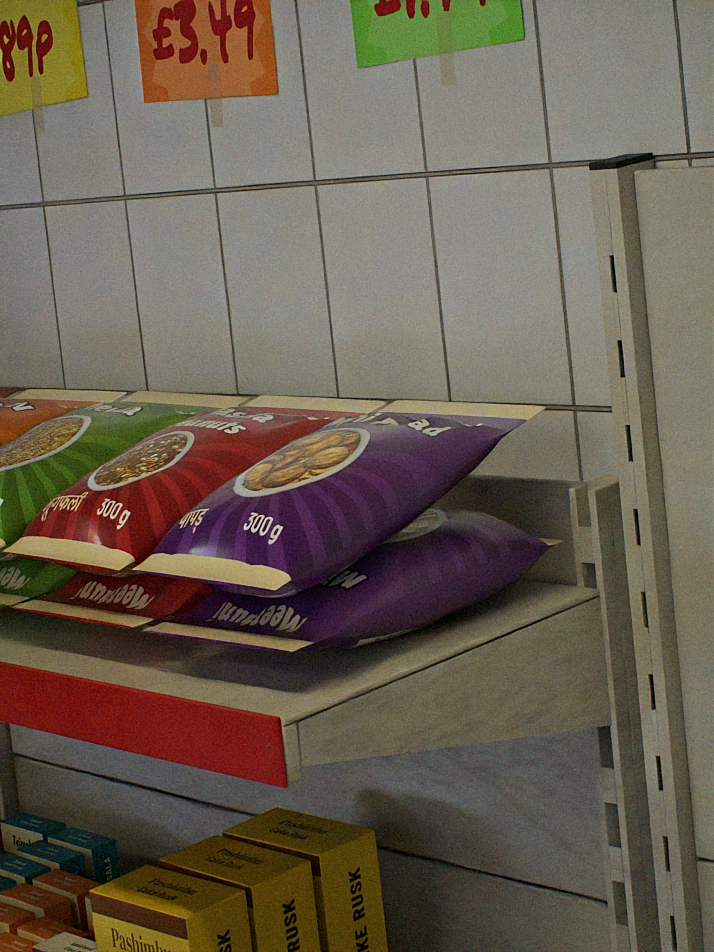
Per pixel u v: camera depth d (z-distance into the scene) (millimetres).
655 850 1942
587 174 1942
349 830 2114
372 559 1875
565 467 2015
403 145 2106
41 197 2557
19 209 2593
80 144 2485
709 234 1817
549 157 1972
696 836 1927
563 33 1937
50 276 2567
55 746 2660
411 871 2215
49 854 2459
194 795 2466
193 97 2324
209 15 2285
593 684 1940
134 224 2434
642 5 1867
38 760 2703
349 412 2083
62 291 2554
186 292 2384
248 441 2019
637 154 1884
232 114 2283
